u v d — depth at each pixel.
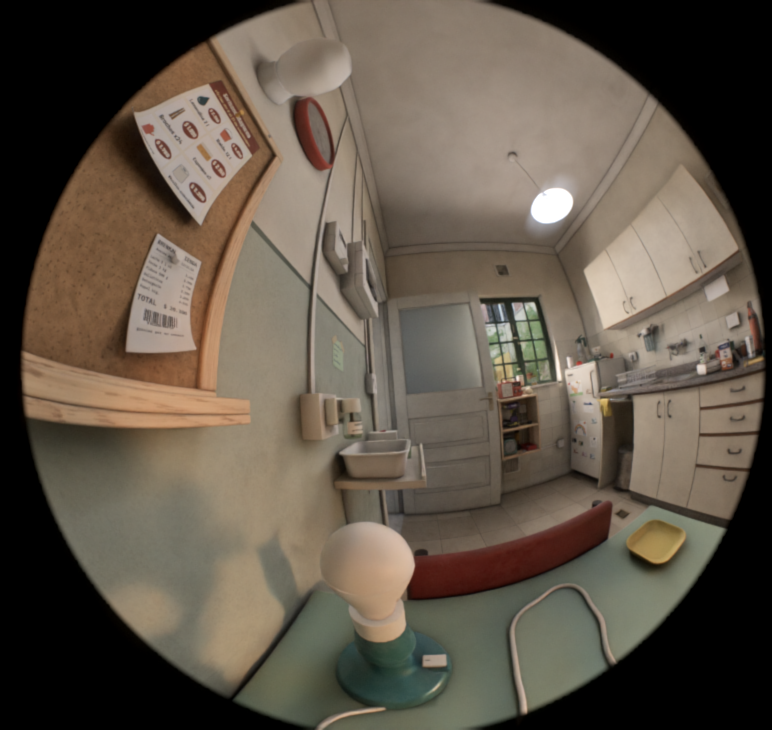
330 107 0.405
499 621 0.103
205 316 0.143
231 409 0.120
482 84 0.404
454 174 1.245
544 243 1.981
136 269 0.062
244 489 0.167
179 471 0.096
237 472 0.165
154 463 0.075
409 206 1.625
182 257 0.100
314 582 0.214
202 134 0.061
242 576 0.105
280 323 0.289
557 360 1.867
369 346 0.933
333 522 0.353
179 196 0.073
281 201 0.265
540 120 0.538
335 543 0.089
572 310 1.919
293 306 0.330
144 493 0.056
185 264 0.110
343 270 0.556
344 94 0.511
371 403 0.887
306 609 0.145
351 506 0.472
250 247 0.209
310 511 0.285
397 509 1.654
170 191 0.067
